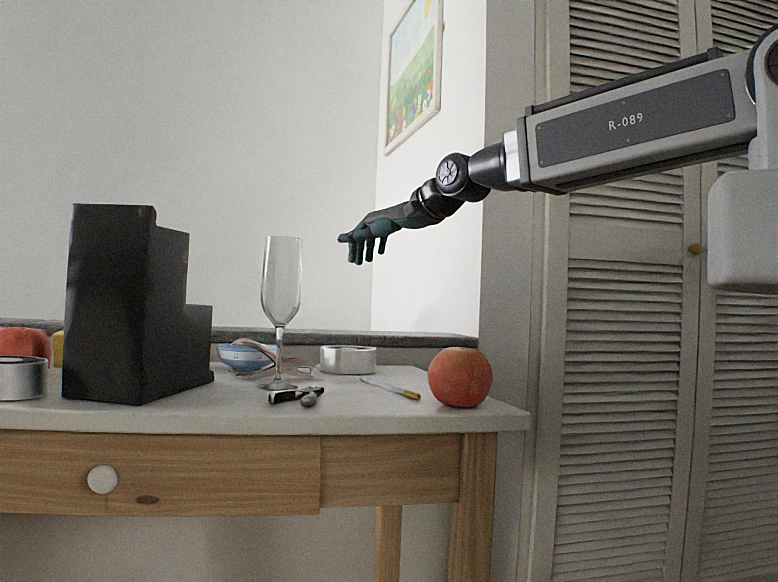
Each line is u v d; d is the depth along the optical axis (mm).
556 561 1390
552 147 799
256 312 2336
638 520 1448
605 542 1427
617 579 1431
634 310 1444
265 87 2356
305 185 2387
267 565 1254
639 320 1447
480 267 1376
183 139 2281
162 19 2265
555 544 1388
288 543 1266
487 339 1376
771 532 1558
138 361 707
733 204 469
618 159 734
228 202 2318
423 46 1859
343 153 2424
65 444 673
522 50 1410
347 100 2431
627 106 725
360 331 1414
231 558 1237
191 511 705
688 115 670
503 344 1385
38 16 2154
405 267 1981
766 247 452
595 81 1439
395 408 783
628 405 1445
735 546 1515
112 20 2220
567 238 1404
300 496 735
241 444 720
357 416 729
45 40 2161
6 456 656
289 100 2377
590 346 1420
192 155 2288
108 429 662
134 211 713
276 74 2366
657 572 1461
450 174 935
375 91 2458
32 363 695
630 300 1442
